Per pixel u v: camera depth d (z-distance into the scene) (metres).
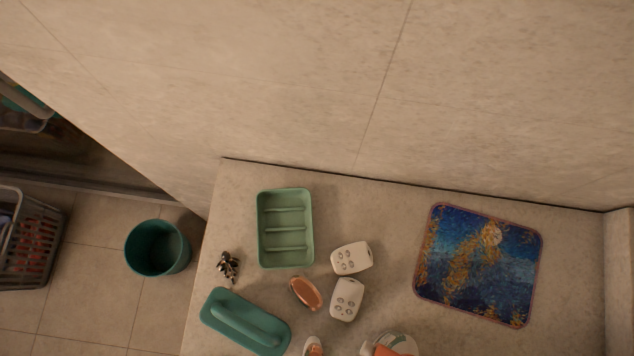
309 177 0.734
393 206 0.725
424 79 0.401
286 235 0.706
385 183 0.734
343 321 0.679
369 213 0.721
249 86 0.467
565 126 0.451
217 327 0.635
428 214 0.723
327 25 0.343
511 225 0.719
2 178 1.633
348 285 0.679
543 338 0.679
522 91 0.396
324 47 0.373
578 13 0.290
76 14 0.380
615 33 0.304
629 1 0.273
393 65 0.385
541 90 0.390
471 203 0.729
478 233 0.715
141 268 1.444
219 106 0.532
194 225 1.609
